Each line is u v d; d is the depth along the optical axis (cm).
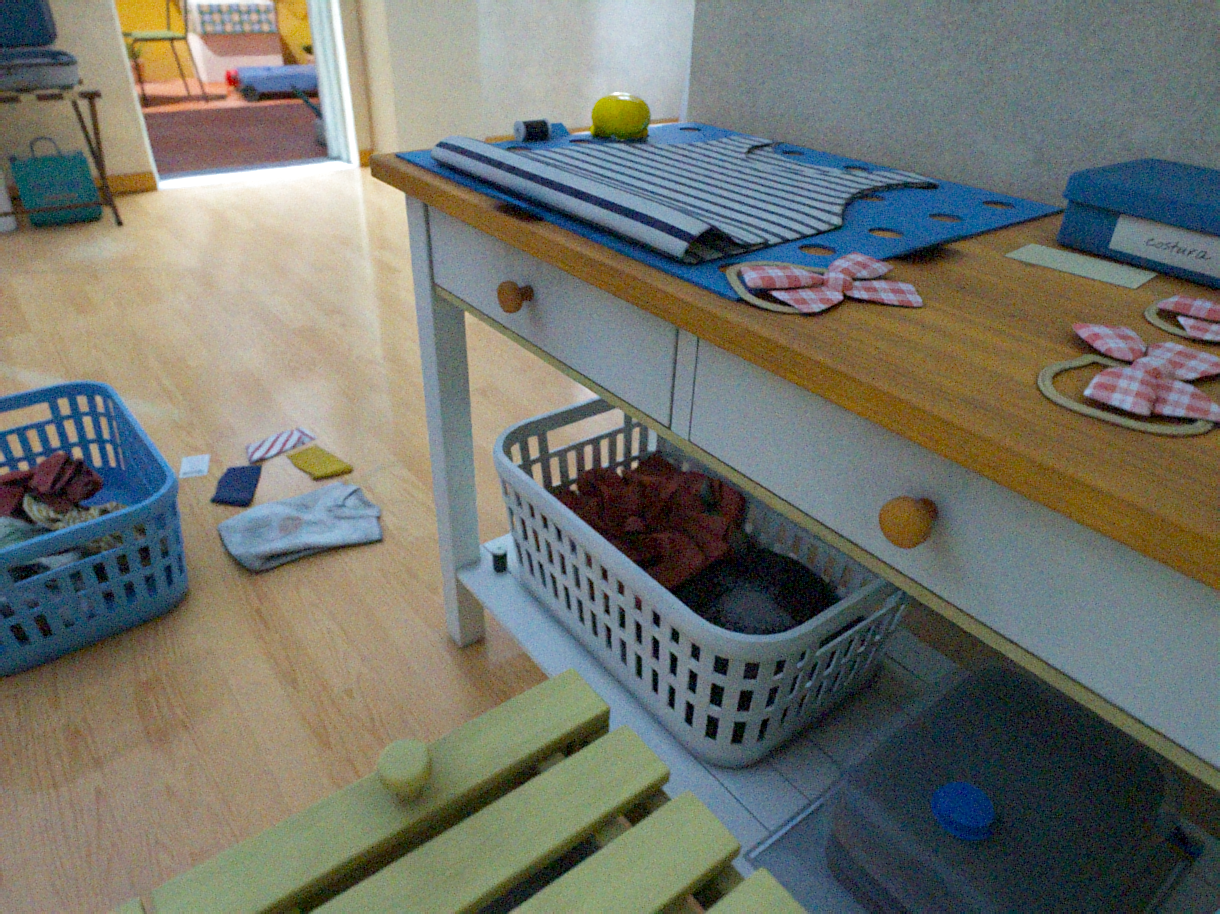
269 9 689.7
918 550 56.6
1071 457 43.8
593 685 111.8
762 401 64.5
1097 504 42.1
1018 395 50.0
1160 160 80.7
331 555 160.5
